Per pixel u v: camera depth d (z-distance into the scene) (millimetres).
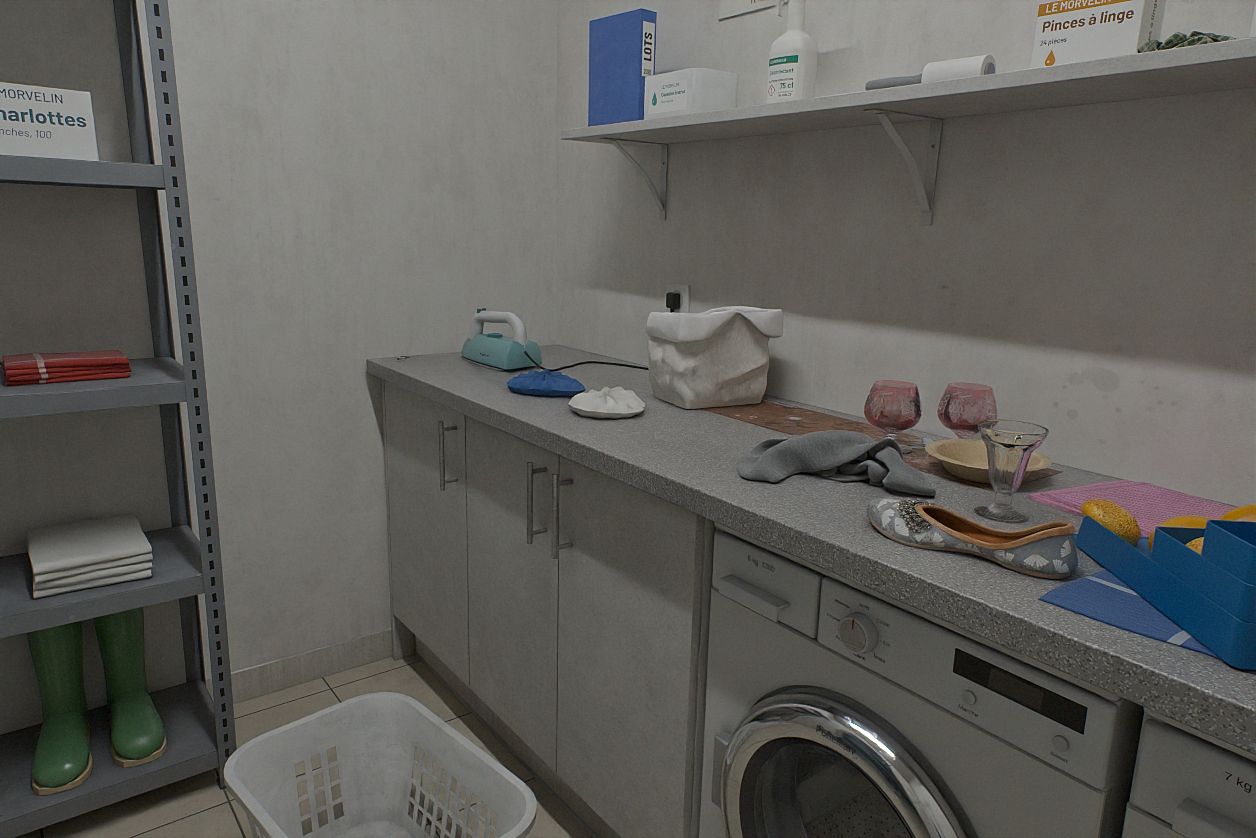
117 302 1944
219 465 2144
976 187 1502
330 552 2366
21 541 1926
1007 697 953
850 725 1102
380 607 2492
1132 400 1339
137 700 1955
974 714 990
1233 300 1219
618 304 2389
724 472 1333
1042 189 1411
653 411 1752
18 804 1747
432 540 2176
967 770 1011
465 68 2328
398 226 2300
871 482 1287
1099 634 832
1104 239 1344
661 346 1796
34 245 1834
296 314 2184
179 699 2119
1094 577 965
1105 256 1346
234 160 2030
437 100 2298
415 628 2344
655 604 1431
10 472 1888
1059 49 1213
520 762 2057
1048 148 1397
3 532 1903
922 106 1387
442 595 2165
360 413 2338
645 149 2215
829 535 1074
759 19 1855
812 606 1172
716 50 1969
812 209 1798
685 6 2035
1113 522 1011
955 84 1256
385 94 2212
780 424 1662
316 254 2185
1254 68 1038
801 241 1831
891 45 1605
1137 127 1290
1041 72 1156
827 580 1147
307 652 2374
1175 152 1255
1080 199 1366
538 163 2519
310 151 2128
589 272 2485
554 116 2521
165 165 1636
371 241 2264
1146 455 1332
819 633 1168
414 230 2329
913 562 995
